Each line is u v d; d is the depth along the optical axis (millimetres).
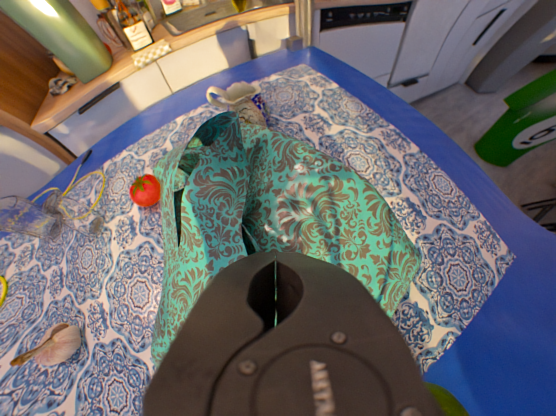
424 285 236
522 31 1265
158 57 440
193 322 52
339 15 600
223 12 705
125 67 416
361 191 162
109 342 232
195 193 150
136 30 398
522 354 181
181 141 391
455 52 1131
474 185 292
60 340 203
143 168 371
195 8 650
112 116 506
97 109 458
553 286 208
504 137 1020
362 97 407
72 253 303
